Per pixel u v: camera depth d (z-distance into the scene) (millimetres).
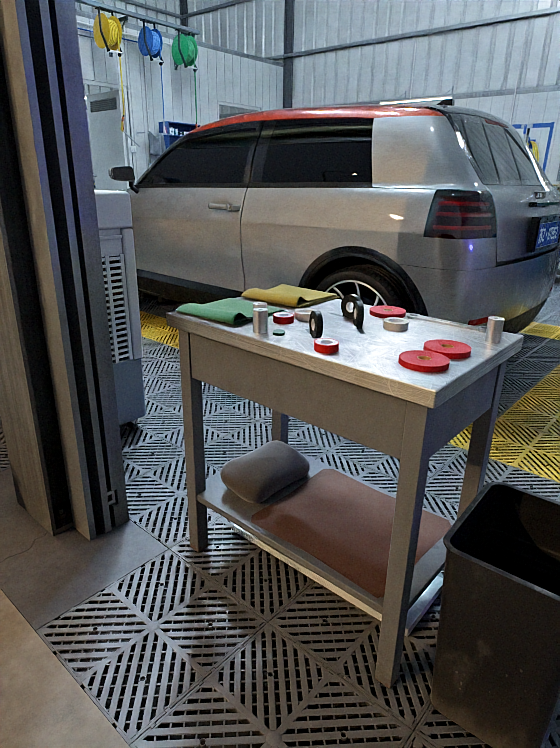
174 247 3500
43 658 1169
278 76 9650
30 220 1262
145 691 1132
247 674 1142
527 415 2439
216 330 1158
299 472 1484
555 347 3456
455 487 1855
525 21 7039
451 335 1128
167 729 1025
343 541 1262
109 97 7715
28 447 1507
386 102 8092
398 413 920
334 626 1269
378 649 1106
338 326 1179
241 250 3087
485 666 952
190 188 3309
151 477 1877
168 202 3439
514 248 2501
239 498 1425
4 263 1277
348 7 8634
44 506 1547
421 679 1139
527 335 3726
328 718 1083
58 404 1439
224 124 3175
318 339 1026
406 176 2410
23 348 1353
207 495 1436
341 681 1130
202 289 3468
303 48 9412
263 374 1129
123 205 1871
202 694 1096
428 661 1183
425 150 2364
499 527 1147
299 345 1039
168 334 3566
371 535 1285
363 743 1007
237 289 3229
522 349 3405
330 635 1244
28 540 1543
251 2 9875
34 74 1174
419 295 2416
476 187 2311
